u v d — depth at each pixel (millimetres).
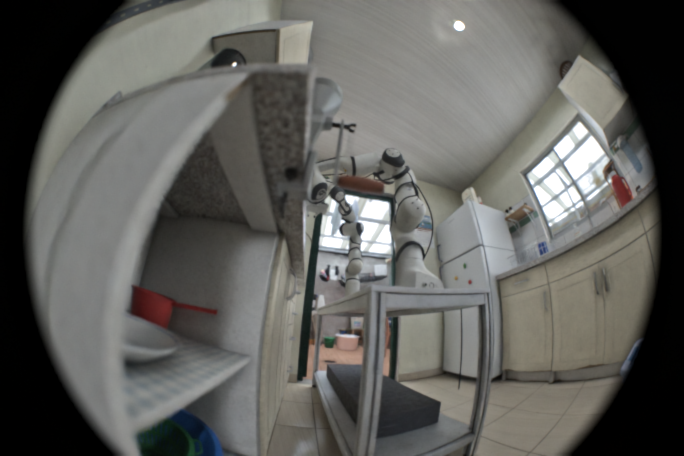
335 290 4567
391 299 448
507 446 195
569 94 473
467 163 2038
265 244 530
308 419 678
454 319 1489
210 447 164
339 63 1197
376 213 3697
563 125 778
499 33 576
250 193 376
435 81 1222
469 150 1849
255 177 330
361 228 1537
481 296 513
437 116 1556
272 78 176
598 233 391
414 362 1471
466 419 522
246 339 409
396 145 1989
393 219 813
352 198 3396
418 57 1052
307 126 255
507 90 1034
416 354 1508
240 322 425
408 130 1781
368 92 1443
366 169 925
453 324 1482
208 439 185
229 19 386
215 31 369
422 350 1532
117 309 52
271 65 177
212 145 269
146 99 127
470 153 1886
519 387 618
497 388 749
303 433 535
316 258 1920
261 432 302
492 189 1939
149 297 276
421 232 2089
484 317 490
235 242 514
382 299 441
